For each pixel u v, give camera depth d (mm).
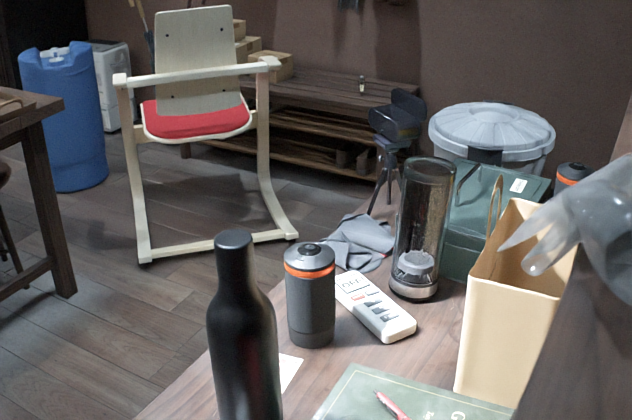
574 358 378
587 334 397
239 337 615
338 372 834
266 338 629
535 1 2551
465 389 772
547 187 1090
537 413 341
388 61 3002
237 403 656
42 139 2076
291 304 851
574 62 2575
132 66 3828
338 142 3249
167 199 3011
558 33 2559
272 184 3123
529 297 679
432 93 2961
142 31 3674
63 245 2259
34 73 2792
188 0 3230
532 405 347
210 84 2480
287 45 3236
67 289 2318
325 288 834
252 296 619
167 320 2223
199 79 2455
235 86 2514
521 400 351
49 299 2328
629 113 747
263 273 2469
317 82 3023
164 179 3197
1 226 2261
